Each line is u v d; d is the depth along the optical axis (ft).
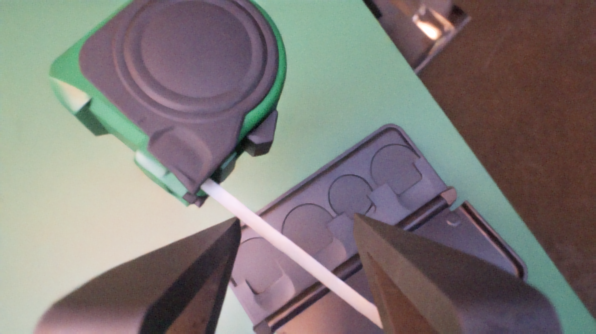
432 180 0.826
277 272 0.809
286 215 0.826
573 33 4.162
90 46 0.383
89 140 1.012
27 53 1.063
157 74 0.388
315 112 1.010
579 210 3.820
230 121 0.395
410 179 0.838
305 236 0.821
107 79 0.379
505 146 3.956
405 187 0.835
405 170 0.842
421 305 0.279
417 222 0.797
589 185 3.862
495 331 0.223
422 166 0.832
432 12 4.068
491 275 0.267
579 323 0.900
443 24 4.081
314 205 0.833
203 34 0.409
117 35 0.391
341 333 0.763
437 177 0.827
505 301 0.233
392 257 0.336
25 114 1.030
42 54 1.061
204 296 0.377
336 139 0.996
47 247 0.964
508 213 0.950
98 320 0.224
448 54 4.155
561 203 3.837
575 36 4.155
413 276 0.290
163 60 0.393
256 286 0.805
